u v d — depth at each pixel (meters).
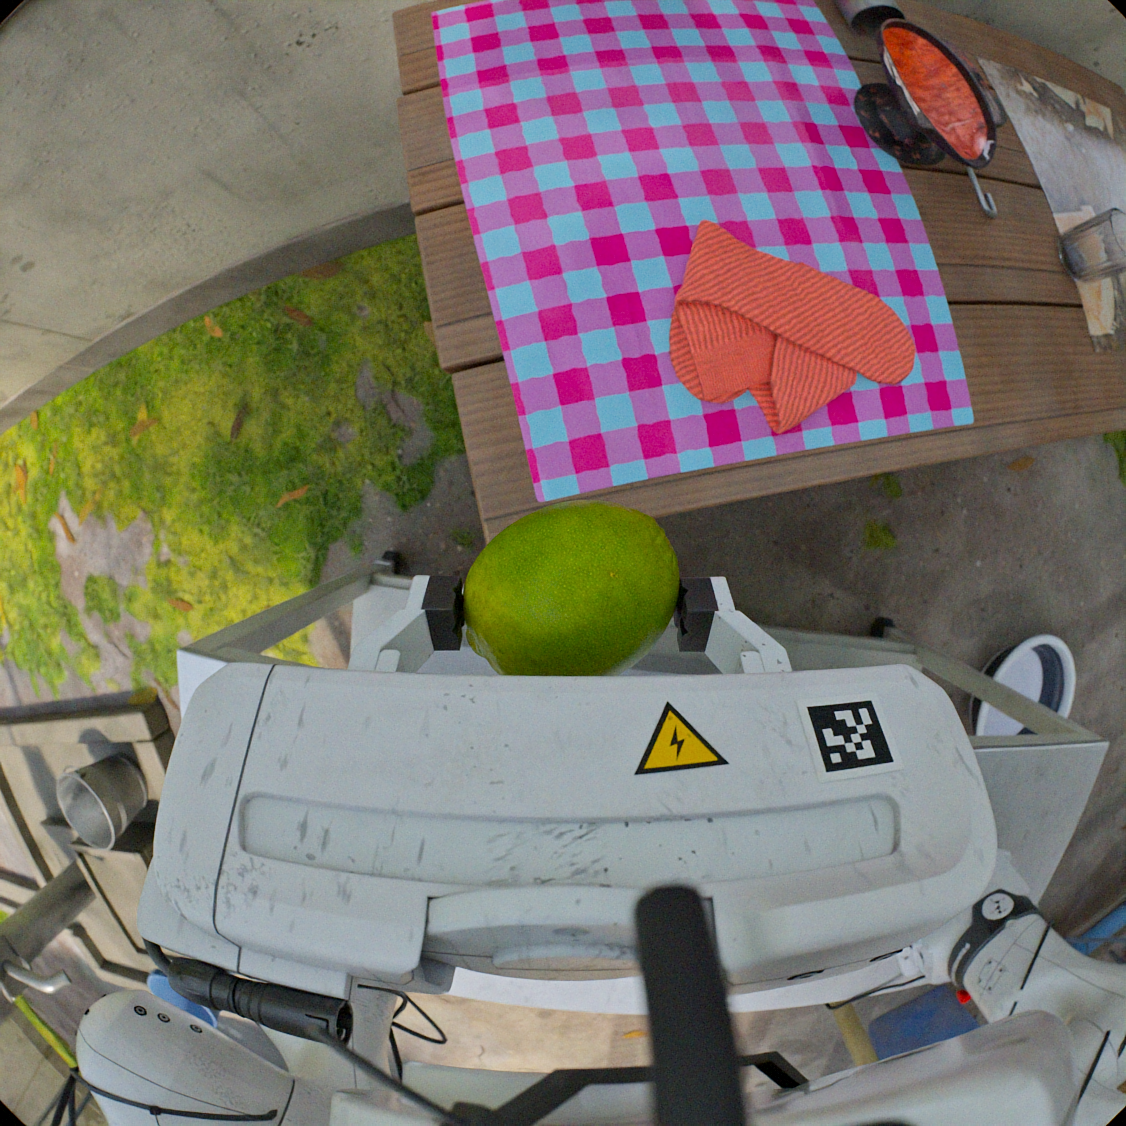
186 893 0.088
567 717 0.129
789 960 0.082
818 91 0.385
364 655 0.152
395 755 0.120
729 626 0.163
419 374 1.167
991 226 0.398
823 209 0.403
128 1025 0.171
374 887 0.096
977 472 1.174
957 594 1.214
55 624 1.268
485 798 0.113
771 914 0.084
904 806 0.106
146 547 1.231
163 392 1.178
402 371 1.170
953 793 0.103
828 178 0.397
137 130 0.460
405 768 0.118
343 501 1.209
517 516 0.446
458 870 0.103
